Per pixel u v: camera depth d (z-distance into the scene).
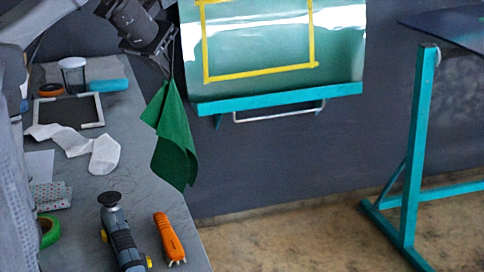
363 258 2.588
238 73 2.386
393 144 2.963
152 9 1.092
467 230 2.756
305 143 2.812
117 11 1.023
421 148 2.374
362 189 3.022
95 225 1.266
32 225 0.682
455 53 2.243
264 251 2.654
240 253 2.646
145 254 1.168
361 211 2.917
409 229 2.536
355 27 2.470
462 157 3.131
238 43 2.345
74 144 1.609
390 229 2.702
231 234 2.781
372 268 2.525
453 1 2.727
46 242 1.193
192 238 1.213
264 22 2.352
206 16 2.286
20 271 0.527
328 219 2.871
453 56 2.247
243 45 2.353
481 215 2.864
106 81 2.032
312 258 2.599
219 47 2.329
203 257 1.154
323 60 2.473
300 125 2.763
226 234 2.782
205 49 2.316
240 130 2.683
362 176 2.990
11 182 0.570
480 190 3.073
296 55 2.429
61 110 1.843
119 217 1.203
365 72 2.747
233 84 2.398
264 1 2.335
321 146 2.845
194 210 2.786
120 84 2.006
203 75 2.349
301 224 2.839
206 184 2.747
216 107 2.366
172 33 1.097
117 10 1.021
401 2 2.652
